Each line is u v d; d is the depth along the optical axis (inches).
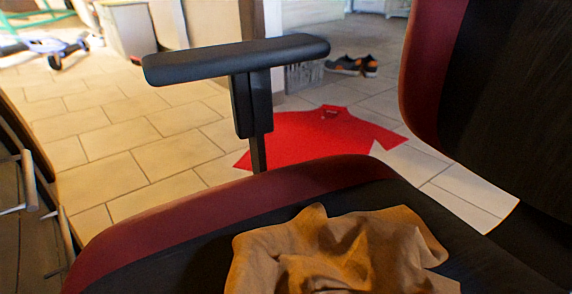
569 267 15.26
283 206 16.50
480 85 14.42
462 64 15.05
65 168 54.24
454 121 16.06
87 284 13.26
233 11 67.44
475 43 14.35
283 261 12.21
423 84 16.57
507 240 16.65
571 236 15.47
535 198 13.59
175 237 14.81
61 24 173.80
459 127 15.85
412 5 15.64
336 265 12.82
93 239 14.80
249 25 62.17
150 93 82.94
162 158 55.75
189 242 14.71
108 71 100.71
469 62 14.74
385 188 17.48
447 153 17.28
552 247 15.75
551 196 13.04
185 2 86.03
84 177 51.76
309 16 146.03
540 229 16.16
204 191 16.66
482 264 13.06
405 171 49.85
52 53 100.08
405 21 151.10
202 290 12.50
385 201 16.52
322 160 18.62
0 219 17.49
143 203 45.68
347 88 80.99
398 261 10.45
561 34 11.90
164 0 87.43
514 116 13.37
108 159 56.15
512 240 16.57
